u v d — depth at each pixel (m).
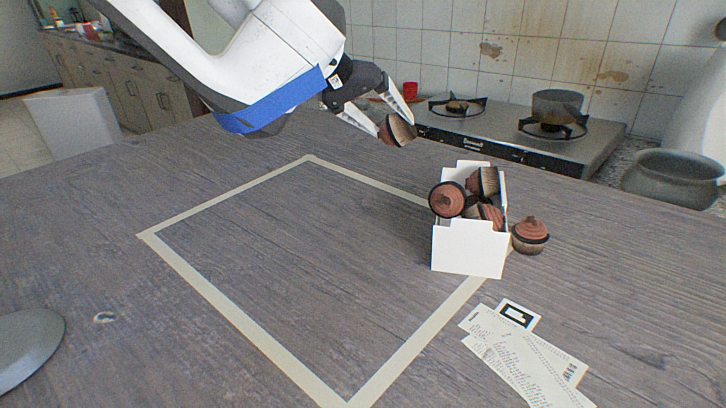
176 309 0.653
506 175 0.967
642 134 1.349
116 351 0.588
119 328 0.626
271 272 0.716
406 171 1.019
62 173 1.144
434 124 1.372
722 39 1.079
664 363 0.515
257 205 0.921
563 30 1.380
